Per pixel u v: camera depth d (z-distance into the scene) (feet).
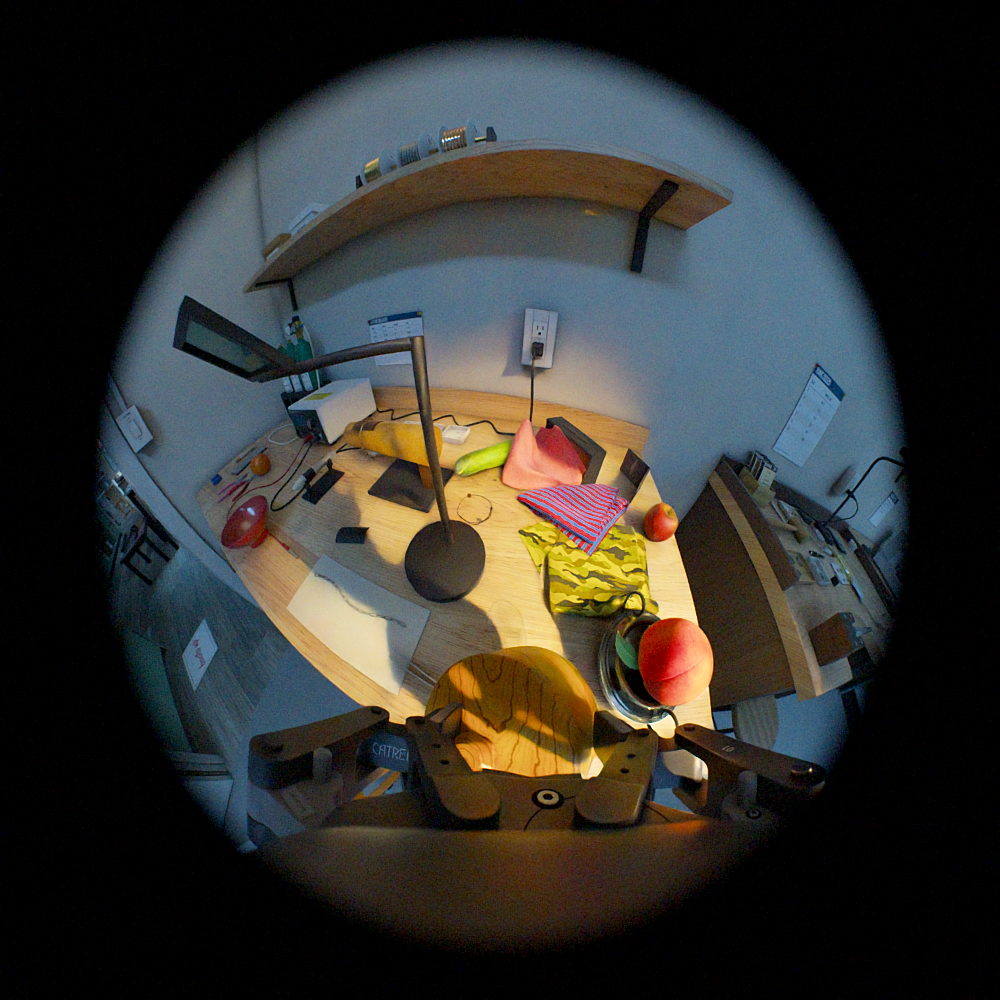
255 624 2.501
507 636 0.736
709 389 1.217
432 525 1.026
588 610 0.759
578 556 0.965
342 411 1.612
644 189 0.467
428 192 0.714
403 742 0.170
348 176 0.661
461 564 0.891
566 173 0.530
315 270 1.256
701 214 0.426
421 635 0.712
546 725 0.236
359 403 1.792
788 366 0.738
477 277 1.260
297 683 2.126
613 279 1.039
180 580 2.193
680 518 2.078
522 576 0.915
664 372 1.306
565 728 0.223
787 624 0.558
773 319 0.637
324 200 0.772
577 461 1.284
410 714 0.516
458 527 1.027
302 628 0.629
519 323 1.431
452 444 1.636
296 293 1.420
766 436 1.152
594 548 0.984
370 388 1.881
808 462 0.988
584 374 1.546
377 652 0.634
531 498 1.153
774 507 1.221
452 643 0.705
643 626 0.692
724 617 1.140
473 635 0.732
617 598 0.741
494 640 0.723
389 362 1.869
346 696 2.251
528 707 0.263
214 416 1.188
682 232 0.648
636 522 1.157
